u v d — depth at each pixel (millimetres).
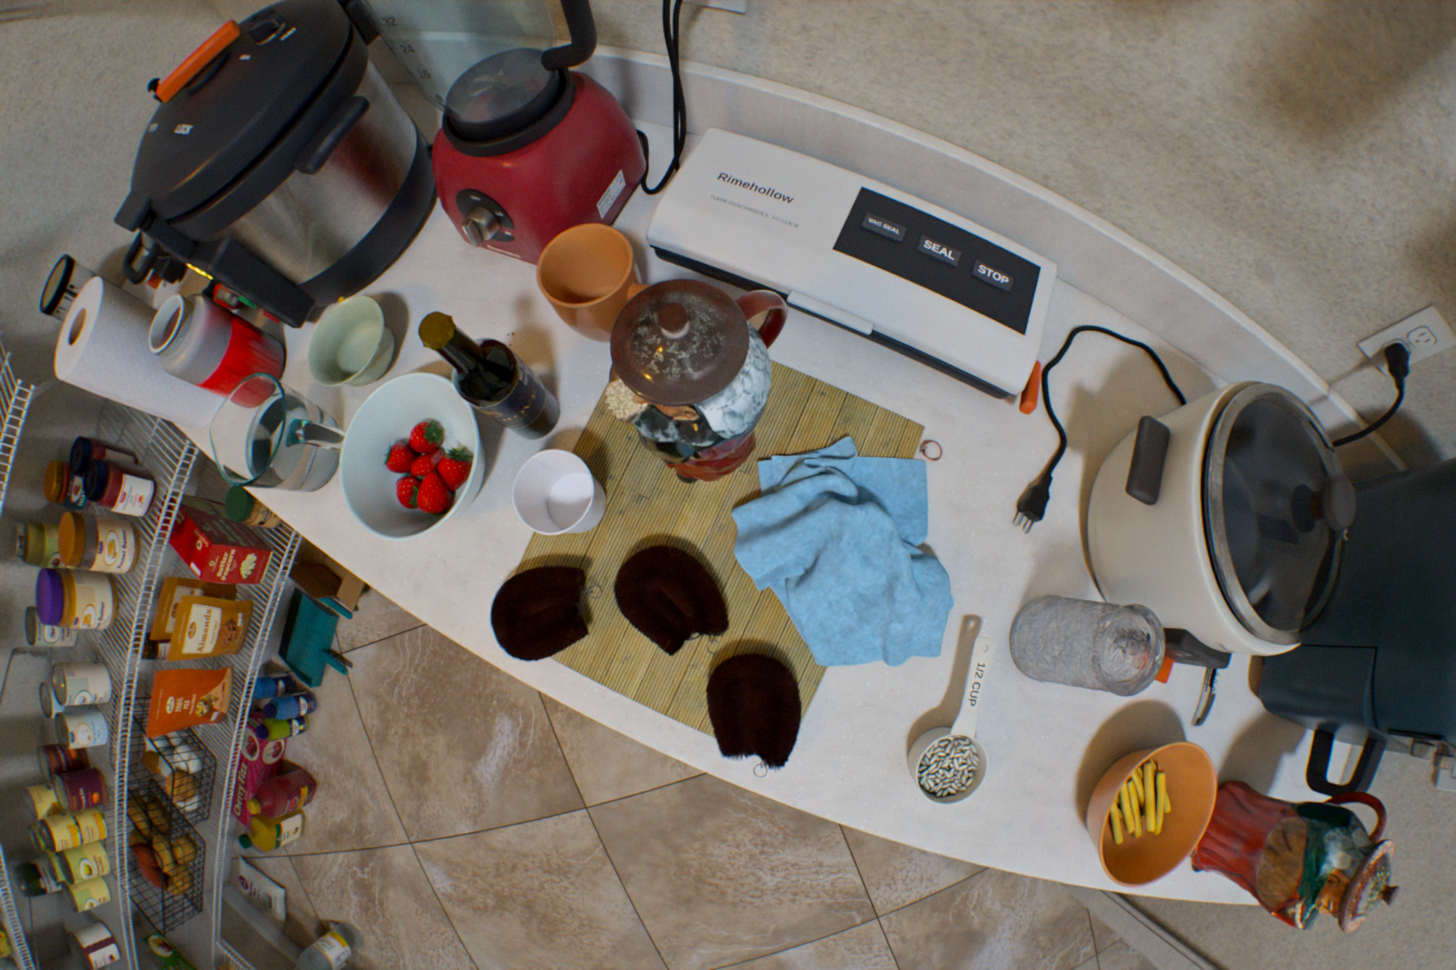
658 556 454
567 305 425
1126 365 519
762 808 1268
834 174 480
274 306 455
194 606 722
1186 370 518
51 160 322
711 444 354
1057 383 515
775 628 474
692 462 430
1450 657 183
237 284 395
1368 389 368
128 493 518
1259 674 447
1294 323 387
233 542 800
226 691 823
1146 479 361
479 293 543
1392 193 194
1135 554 389
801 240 465
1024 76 349
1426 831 211
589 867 1235
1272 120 238
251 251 395
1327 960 241
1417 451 360
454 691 1330
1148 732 444
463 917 1192
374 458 471
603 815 1266
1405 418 346
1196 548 316
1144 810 404
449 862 1229
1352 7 111
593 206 491
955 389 515
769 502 464
